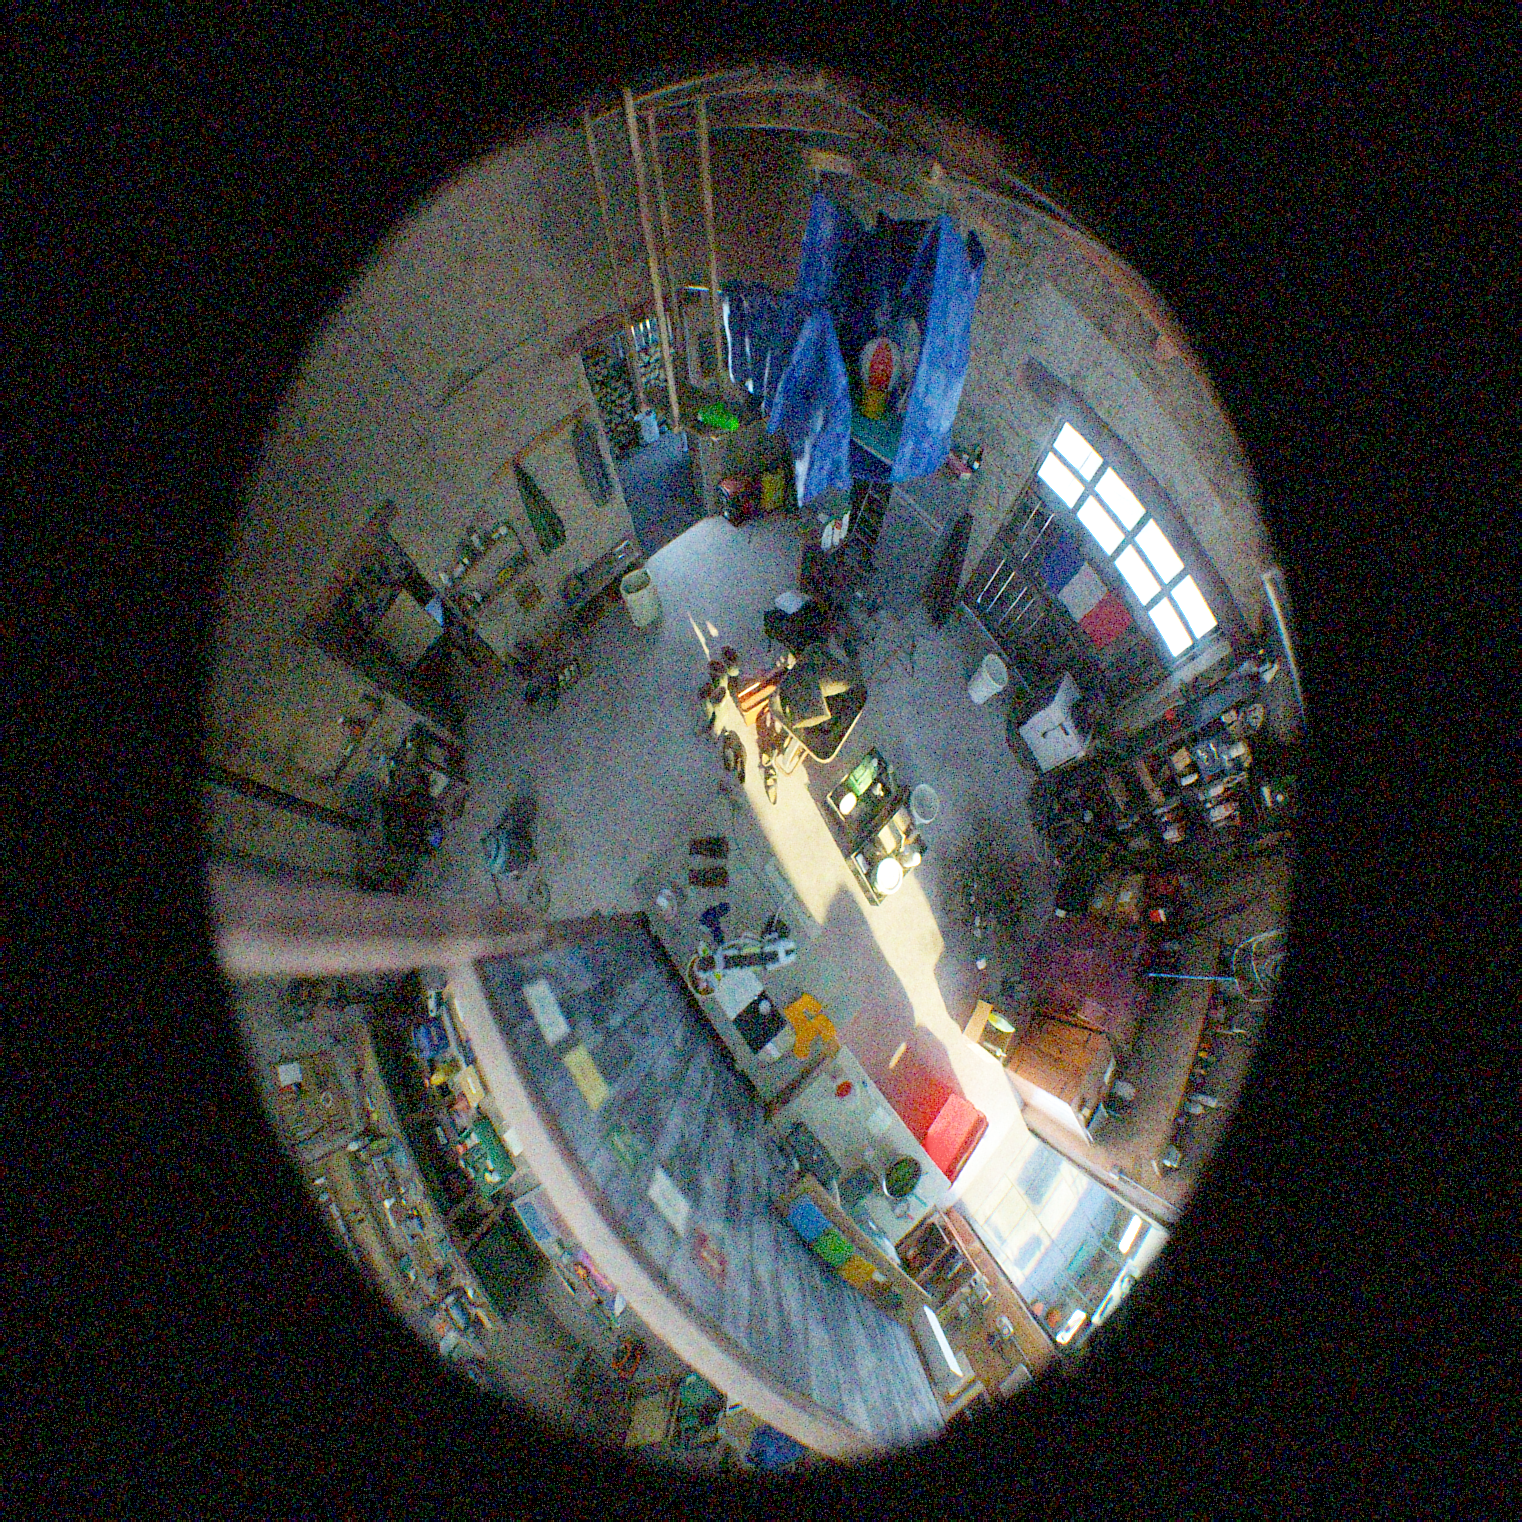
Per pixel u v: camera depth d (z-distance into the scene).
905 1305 0.637
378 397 0.724
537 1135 0.444
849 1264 0.720
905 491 2.154
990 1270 0.951
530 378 1.413
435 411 1.074
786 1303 0.504
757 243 1.486
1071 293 0.623
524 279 0.913
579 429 1.892
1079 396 0.995
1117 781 1.930
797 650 2.528
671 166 0.780
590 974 1.004
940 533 2.123
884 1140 1.271
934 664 3.018
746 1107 1.357
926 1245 1.436
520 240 0.719
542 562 2.501
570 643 3.158
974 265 0.582
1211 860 1.128
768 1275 0.567
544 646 3.094
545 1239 1.126
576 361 1.544
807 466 1.167
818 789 2.722
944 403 0.860
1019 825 2.554
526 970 0.716
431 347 0.802
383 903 0.324
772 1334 0.387
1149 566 1.215
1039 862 2.446
